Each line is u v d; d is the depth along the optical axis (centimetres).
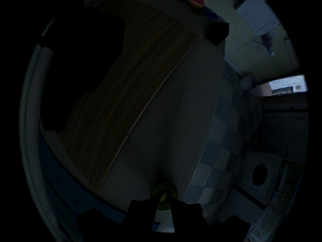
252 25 31.6
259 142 142.3
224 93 122.0
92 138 14.7
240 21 44.7
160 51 16.1
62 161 14.1
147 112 17.5
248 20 30.7
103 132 15.1
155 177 18.2
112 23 13.1
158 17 15.6
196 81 18.8
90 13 5.8
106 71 14.6
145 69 15.9
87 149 14.6
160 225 18.8
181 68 18.2
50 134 12.8
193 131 19.0
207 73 19.1
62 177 13.4
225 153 125.8
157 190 15.4
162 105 17.9
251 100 135.6
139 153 17.5
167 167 18.4
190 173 19.3
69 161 14.7
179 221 9.0
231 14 45.2
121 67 15.2
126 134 15.8
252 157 112.8
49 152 12.2
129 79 15.5
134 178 17.5
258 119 142.6
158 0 16.4
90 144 14.7
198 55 18.7
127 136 16.8
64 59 6.5
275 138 93.7
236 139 129.1
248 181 99.9
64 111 12.4
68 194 13.7
